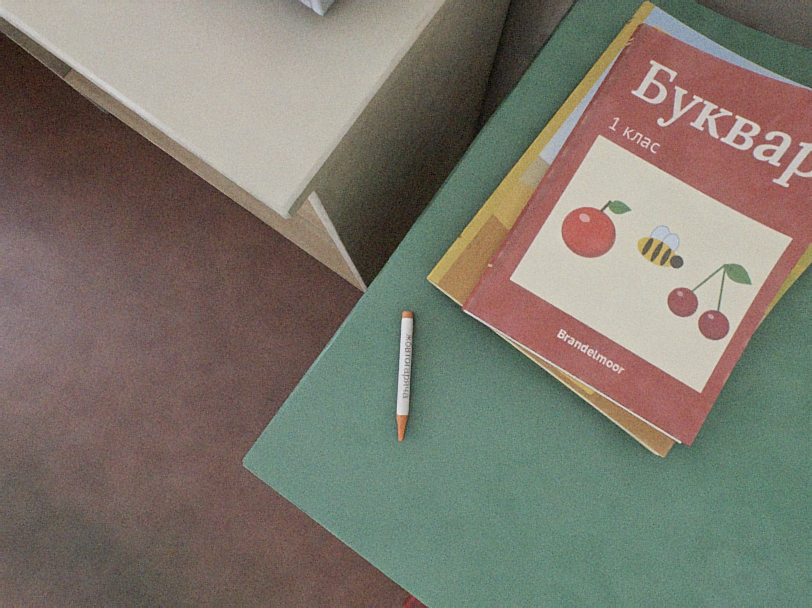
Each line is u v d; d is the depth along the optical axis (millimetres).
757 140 303
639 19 326
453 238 326
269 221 786
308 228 785
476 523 303
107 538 818
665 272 293
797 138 303
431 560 301
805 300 320
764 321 318
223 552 815
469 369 315
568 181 300
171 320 863
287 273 873
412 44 282
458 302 310
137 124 807
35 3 280
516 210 311
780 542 302
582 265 294
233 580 809
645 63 310
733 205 298
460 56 415
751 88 307
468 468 307
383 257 660
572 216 298
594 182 300
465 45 408
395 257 324
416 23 280
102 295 869
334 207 366
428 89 393
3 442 839
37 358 855
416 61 334
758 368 315
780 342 317
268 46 278
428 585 299
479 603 297
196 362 854
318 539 817
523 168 314
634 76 309
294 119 273
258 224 885
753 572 300
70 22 279
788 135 303
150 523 821
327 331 860
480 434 310
